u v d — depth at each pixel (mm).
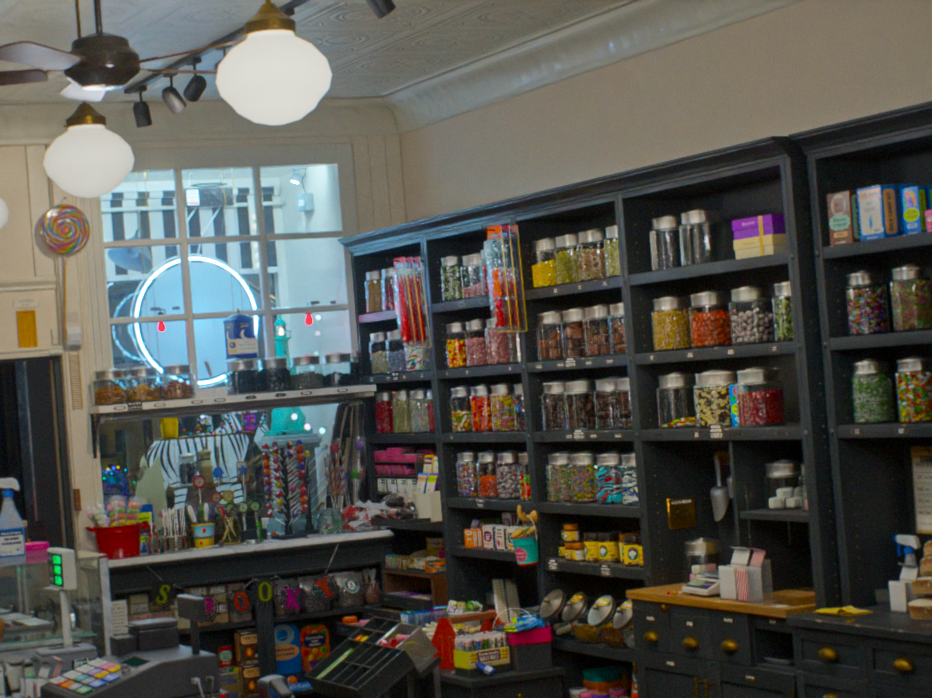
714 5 8218
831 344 7279
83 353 10311
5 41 8331
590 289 8672
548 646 9044
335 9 8202
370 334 10792
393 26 8701
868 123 6918
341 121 10888
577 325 8972
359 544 10581
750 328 7728
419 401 10375
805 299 7342
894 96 7321
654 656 8174
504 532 9567
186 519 10597
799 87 7822
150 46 8723
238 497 11489
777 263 7454
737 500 7830
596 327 8972
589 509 8800
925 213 6802
